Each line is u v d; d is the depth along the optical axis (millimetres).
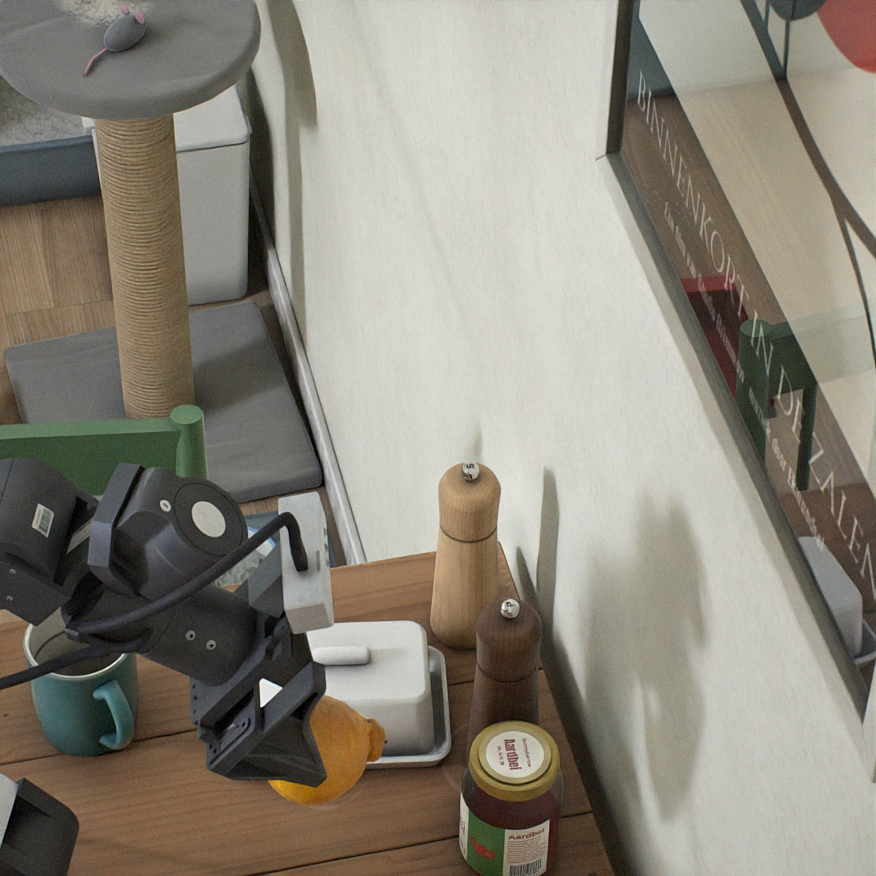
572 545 1898
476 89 1987
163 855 1858
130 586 1462
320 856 1860
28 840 1688
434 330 2325
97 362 3281
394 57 2313
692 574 1579
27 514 1457
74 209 3544
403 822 1882
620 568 1761
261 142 3363
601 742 1904
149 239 2973
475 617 1975
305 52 2849
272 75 3152
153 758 1921
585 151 1680
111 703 1851
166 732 1939
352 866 1854
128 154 2883
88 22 2803
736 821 1568
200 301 3400
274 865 1854
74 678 1849
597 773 1934
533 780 1771
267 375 3270
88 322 3380
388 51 2339
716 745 1586
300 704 1506
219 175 3247
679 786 1693
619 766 1858
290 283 3294
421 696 1884
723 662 1540
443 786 1906
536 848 1808
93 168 3517
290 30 2938
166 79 2733
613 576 1785
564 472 1887
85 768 1913
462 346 2204
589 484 1814
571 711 1992
